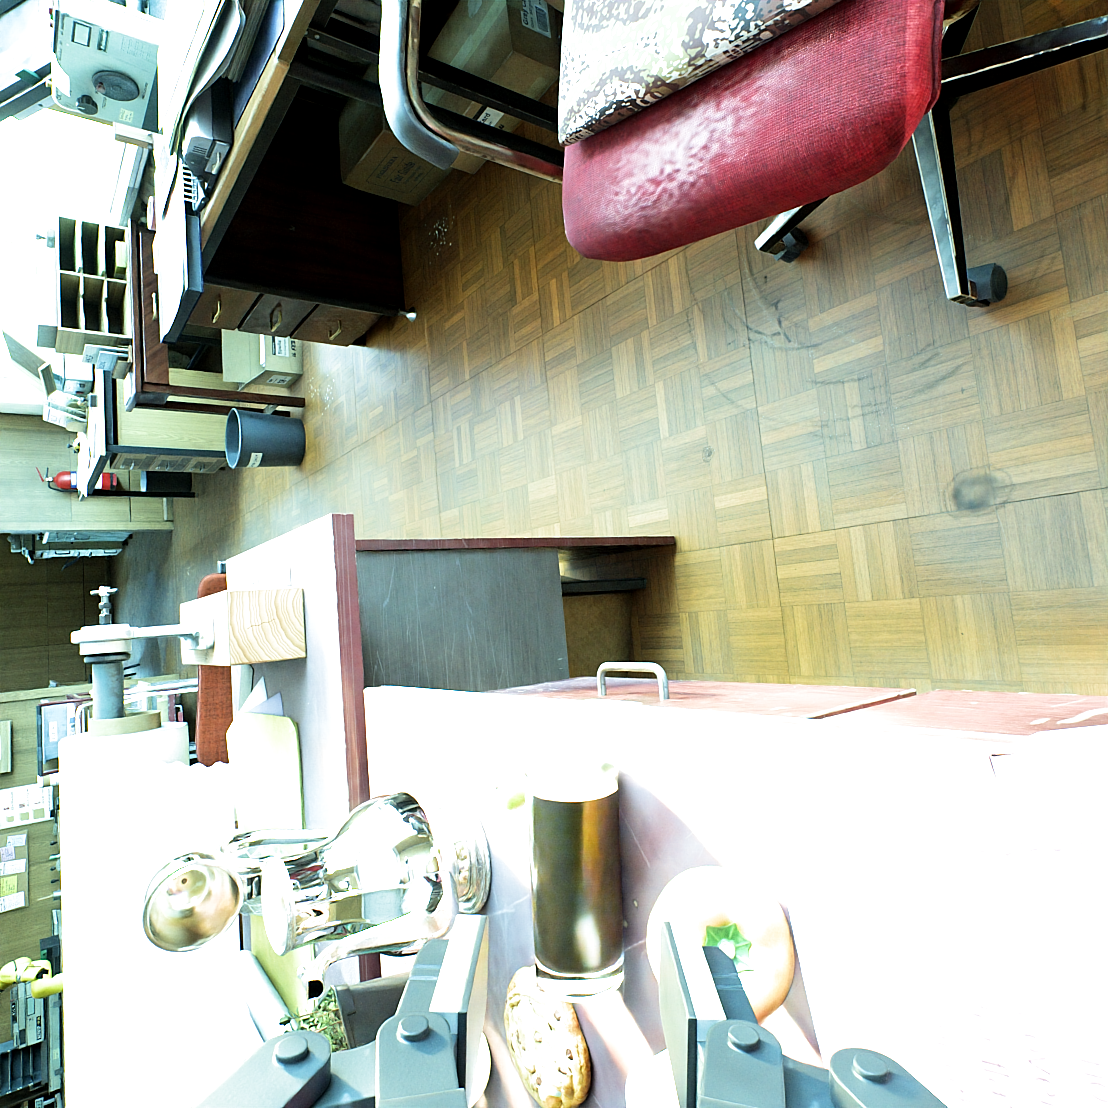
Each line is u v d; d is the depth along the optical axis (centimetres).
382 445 271.2
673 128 76.6
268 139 154.1
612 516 168.5
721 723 44.8
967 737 34.5
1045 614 98.4
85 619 978.0
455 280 225.7
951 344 107.6
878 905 18.6
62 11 160.4
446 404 231.4
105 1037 89.1
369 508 281.7
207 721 154.6
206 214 175.0
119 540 812.5
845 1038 19.4
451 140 87.9
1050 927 15.5
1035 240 98.7
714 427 143.9
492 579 126.0
